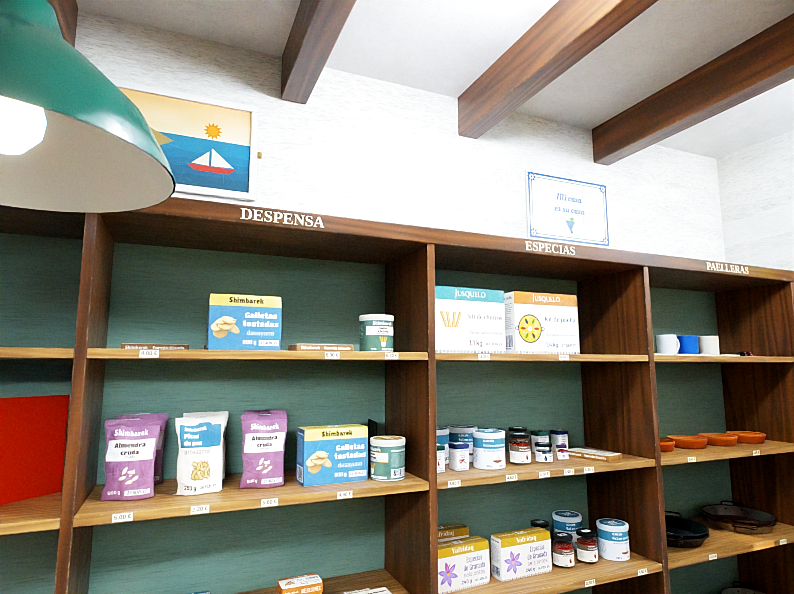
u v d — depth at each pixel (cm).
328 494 130.3
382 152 187.8
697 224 251.7
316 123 178.9
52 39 40.1
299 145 175.5
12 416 121.3
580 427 206.2
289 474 151.7
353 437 143.1
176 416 148.9
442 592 148.1
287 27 161.5
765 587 220.3
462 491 182.1
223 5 151.6
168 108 159.1
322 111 180.4
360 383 172.1
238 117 167.5
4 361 134.4
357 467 142.7
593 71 185.6
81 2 150.3
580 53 148.9
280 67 176.2
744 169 250.1
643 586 177.2
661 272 195.9
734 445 204.9
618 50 173.3
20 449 122.5
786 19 156.9
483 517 184.1
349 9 130.5
